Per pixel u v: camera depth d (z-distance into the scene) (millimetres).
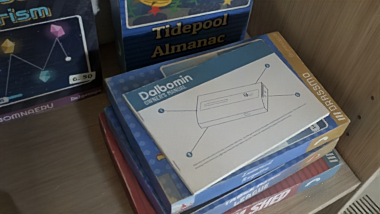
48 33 334
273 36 426
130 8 373
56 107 404
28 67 349
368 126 408
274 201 398
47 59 353
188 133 327
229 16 453
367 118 406
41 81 369
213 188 316
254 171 341
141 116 325
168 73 364
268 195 377
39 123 392
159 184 302
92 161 384
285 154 351
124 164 358
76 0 326
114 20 405
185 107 341
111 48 466
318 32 422
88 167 379
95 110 415
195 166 312
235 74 376
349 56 396
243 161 325
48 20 325
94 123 406
